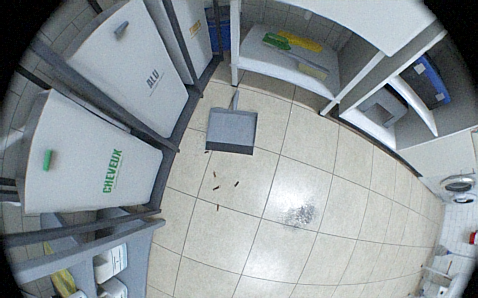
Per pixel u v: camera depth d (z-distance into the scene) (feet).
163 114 1.788
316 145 2.454
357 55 1.551
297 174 2.391
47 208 0.423
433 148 1.212
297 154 2.426
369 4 0.329
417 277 2.101
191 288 2.135
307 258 2.244
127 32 0.618
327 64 2.004
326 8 0.617
